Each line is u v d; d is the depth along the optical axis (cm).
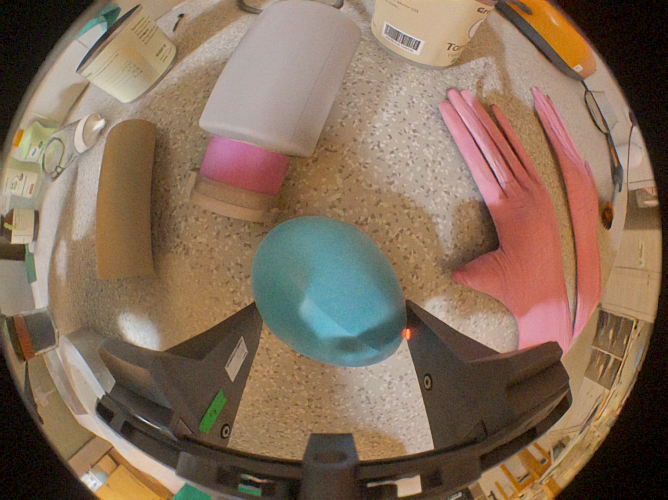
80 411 17.0
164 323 14.9
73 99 13.6
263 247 10.2
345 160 14.5
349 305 8.9
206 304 14.8
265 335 14.8
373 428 14.9
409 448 14.9
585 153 13.9
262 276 9.7
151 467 15.7
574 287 14.4
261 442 15.1
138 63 10.2
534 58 13.7
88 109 14.7
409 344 11.0
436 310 14.7
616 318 70.8
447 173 14.5
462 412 6.0
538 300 13.3
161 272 14.9
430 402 8.4
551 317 13.4
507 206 12.9
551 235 12.2
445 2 6.1
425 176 14.5
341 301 8.8
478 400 5.4
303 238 9.5
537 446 87.0
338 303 8.8
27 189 10.0
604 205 14.0
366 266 9.4
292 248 9.4
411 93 14.4
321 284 8.8
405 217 14.6
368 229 14.6
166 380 5.1
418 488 24.2
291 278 9.0
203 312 14.9
